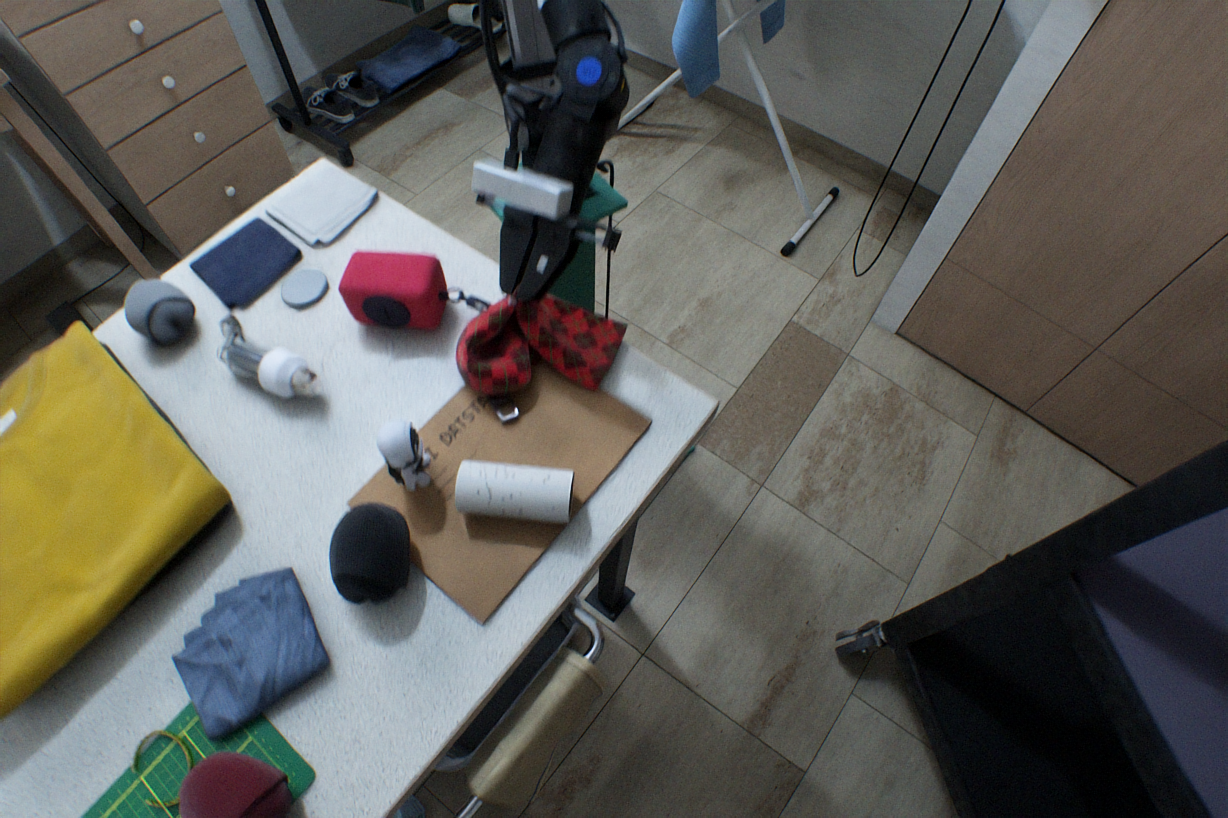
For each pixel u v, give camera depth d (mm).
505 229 594
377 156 2026
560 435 611
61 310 1635
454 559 548
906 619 1057
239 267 712
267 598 500
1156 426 1309
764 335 1675
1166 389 1233
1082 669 1061
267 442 605
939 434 1536
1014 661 1072
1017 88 1035
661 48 2161
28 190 1584
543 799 1124
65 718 466
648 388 644
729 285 1760
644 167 2006
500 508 537
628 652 1269
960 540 1395
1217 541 700
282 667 478
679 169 2006
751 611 1314
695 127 2125
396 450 518
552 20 530
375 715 484
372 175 1976
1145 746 590
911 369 1634
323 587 535
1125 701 609
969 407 1578
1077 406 1430
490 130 2096
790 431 1532
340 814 444
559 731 537
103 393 580
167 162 1517
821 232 1880
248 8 1816
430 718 485
